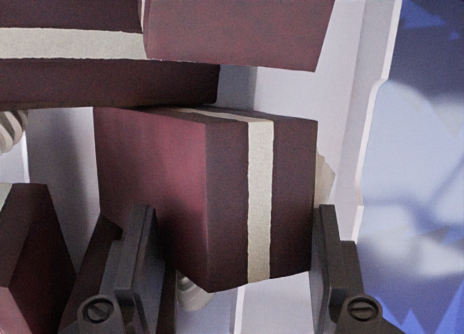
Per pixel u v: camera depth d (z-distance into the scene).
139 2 0.158
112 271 0.164
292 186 0.170
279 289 0.388
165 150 0.171
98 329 0.142
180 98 0.206
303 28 0.147
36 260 0.200
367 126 0.287
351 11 0.296
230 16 0.139
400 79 0.324
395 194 0.363
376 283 0.398
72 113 0.252
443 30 0.309
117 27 0.174
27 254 0.191
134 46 0.182
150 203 0.192
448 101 0.332
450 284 0.402
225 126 0.149
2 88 0.156
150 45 0.139
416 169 0.354
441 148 0.348
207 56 0.146
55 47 0.162
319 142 0.335
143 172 0.192
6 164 0.330
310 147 0.169
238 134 0.152
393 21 0.246
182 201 0.167
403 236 0.379
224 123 0.148
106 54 0.176
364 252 0.384
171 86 0.200
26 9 0.149
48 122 0.241
